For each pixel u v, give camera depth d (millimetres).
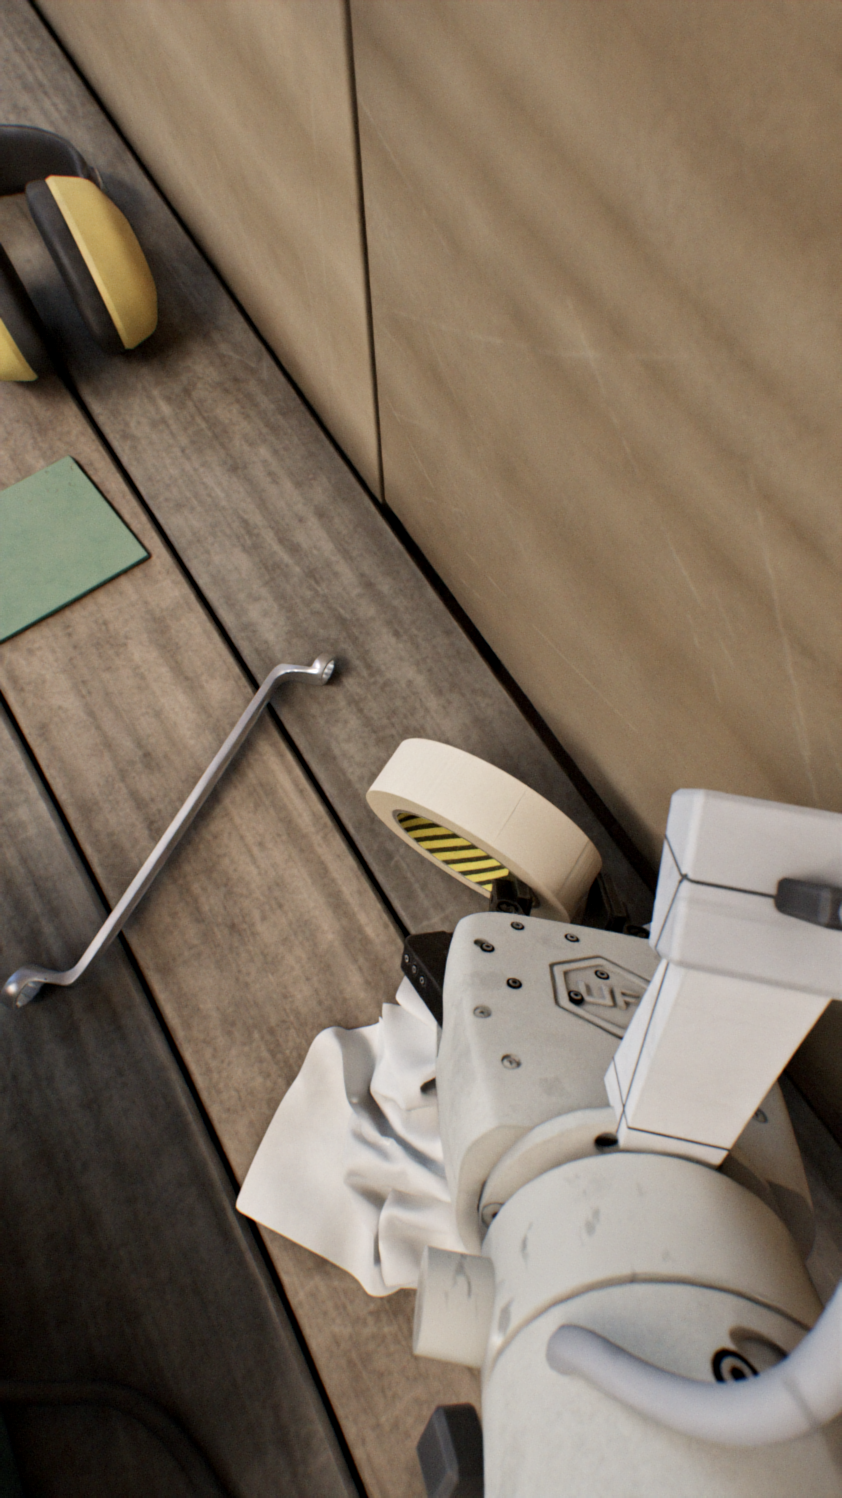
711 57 171
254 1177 378
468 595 457
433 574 547
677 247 200
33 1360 360
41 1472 349
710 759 309
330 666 462
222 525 500
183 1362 359
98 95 629
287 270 451
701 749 311
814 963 158
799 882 151
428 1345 176
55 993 408
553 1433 147
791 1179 206
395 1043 361
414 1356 359
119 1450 351
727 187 181
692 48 174
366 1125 359
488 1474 159
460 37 235
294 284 452
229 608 481
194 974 410
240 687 464
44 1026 403
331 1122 386
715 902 158
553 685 413
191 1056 398
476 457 355
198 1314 364
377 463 482
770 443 203
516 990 249
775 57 161
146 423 526
